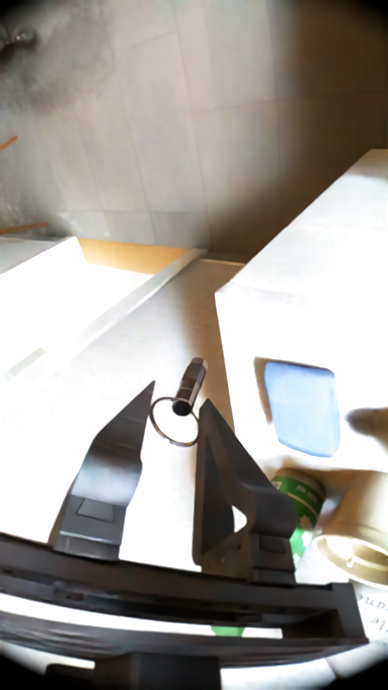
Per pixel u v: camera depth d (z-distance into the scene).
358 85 0.757
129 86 1.106
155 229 1.453
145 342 0.925
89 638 0.067
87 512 0.097
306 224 0.398
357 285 0.269
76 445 0.670
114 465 0.104
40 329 1.924
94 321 1.027
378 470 0.313
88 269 1.944
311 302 0.260
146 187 1.343
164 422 0.683
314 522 0.354
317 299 0.262
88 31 1.046
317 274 0.294
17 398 0.803
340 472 0.349
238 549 0.117
